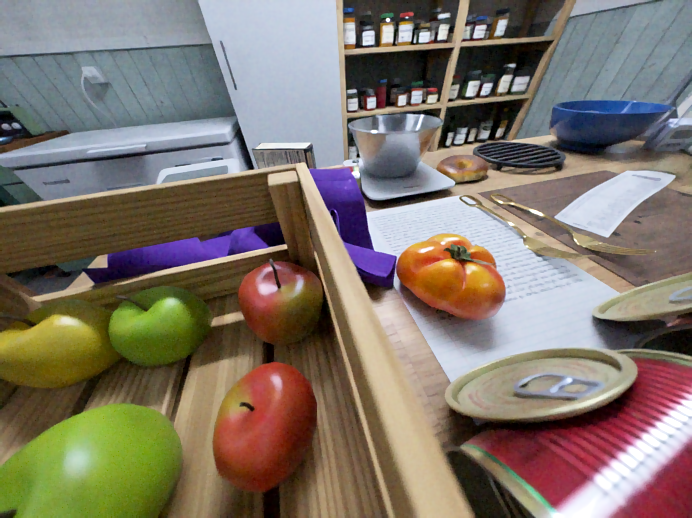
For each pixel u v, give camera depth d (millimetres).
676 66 1010
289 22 952
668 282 184
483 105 1860
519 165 433
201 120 1368
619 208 321
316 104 1171
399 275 216
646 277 223
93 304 171
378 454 63
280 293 147
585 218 307
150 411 119
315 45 1019
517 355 157
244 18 914
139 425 108
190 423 144
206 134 1050
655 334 133
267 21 935
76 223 146
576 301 208
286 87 1095
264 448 96
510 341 182
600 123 447
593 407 85
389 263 238
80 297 182
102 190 1102
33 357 134
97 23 1124
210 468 127
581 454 75
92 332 152
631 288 216
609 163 452
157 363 158
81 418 100
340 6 1067
